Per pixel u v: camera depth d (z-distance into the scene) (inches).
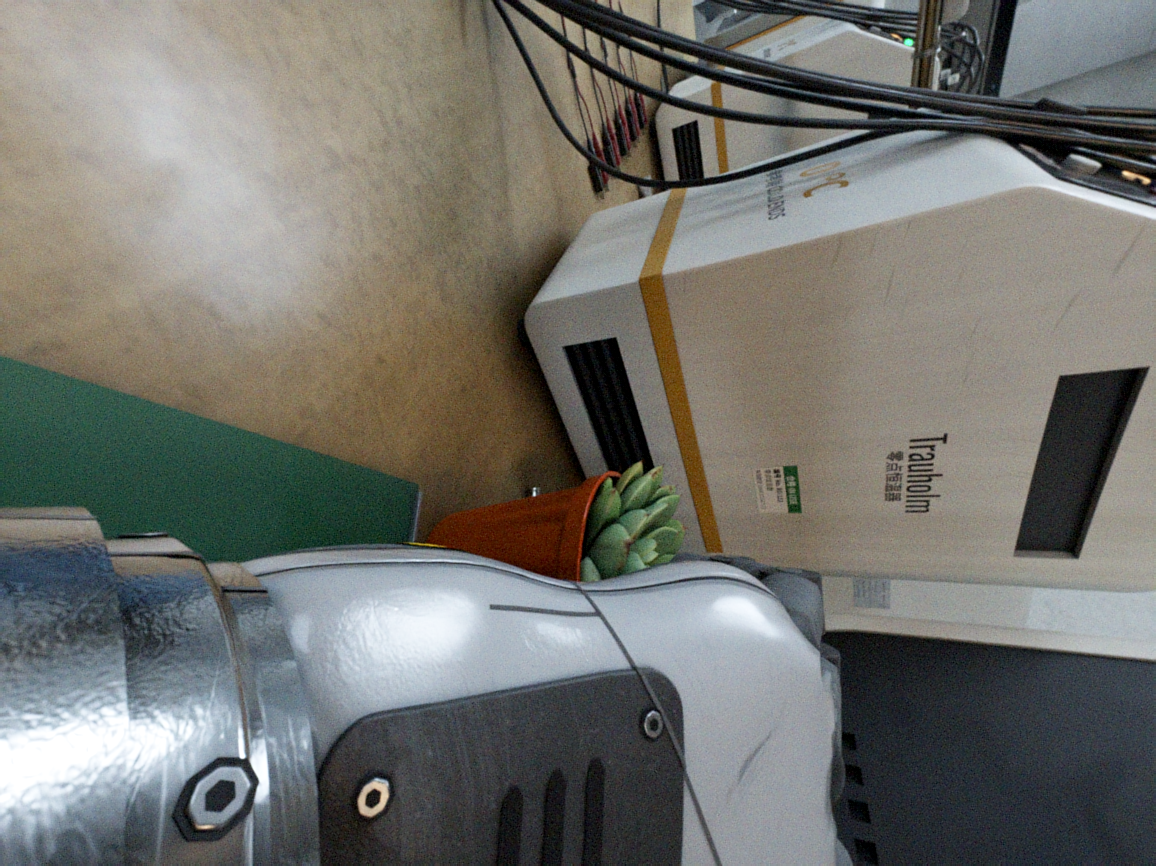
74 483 5.18
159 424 5.81
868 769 10.82
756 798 2.74
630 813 2.30
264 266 7.65
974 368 11.64
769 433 14.04
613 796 2.26
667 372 13.56
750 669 2.79
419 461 10.27
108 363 5.91
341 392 8.65
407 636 2.14
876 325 11.53
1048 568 14.63
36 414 5.00
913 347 11.65
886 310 11.28
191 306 6.71
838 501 14.96
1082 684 10.97
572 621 2.55
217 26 7.51
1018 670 11.40
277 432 7.56
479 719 2.03
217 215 7.14
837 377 12.51
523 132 16.16
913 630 12.43
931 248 10.38
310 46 8.91
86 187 5.94
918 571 15.91
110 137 6.20
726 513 16.45
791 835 2.88
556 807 2.10
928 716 11.20
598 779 2.22
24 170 5.53
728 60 12.36
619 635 2.61
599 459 16.37
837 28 29.84
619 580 3.05
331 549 2.59
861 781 10.91
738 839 2.67
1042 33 100.19
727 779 2.64
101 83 6.21
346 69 9.59
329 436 8.36
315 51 9.00
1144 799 9.62
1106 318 10.51
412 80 11.30
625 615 2.72
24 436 4.93
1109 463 12.43
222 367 6.96
